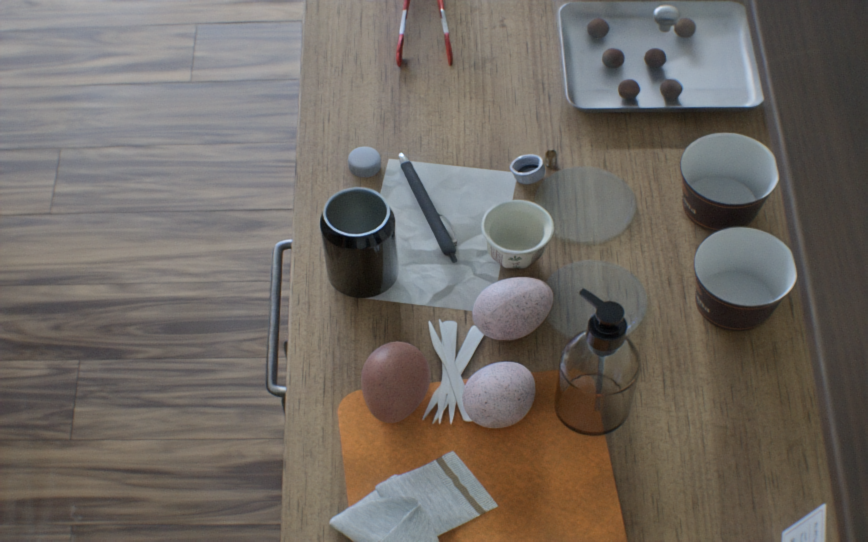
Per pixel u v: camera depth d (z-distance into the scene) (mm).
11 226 2509
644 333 1410
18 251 2480
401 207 1494
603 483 1320
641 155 1527
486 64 1598
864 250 858
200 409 2311
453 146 1536
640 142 1537
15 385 2337
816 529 1221
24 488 2237
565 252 1462
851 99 921
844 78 931
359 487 1321
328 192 1505
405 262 1457
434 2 1649
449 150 1533
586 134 1543
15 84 2687
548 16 1636
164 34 2748
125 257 2471
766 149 1446
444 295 1436
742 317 1374
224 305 2417
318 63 1601
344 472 1333
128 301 2423
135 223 2509
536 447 1340
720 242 1404
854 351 820
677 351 1398
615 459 1337
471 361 1395
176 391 2329
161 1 2795
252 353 2366
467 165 1522
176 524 2203
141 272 2454
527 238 1458
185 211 2521
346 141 1541
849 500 770
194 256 2470
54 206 2531
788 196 885
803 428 1351
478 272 1450
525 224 1449
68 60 2716
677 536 1294
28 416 2306
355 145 1538
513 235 1461
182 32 2749
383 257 1374
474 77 1588
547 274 1448
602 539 1290
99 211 2524
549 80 1584
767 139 1538
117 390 2331
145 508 2218
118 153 2593
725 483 1322
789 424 1354
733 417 1359
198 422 2299
